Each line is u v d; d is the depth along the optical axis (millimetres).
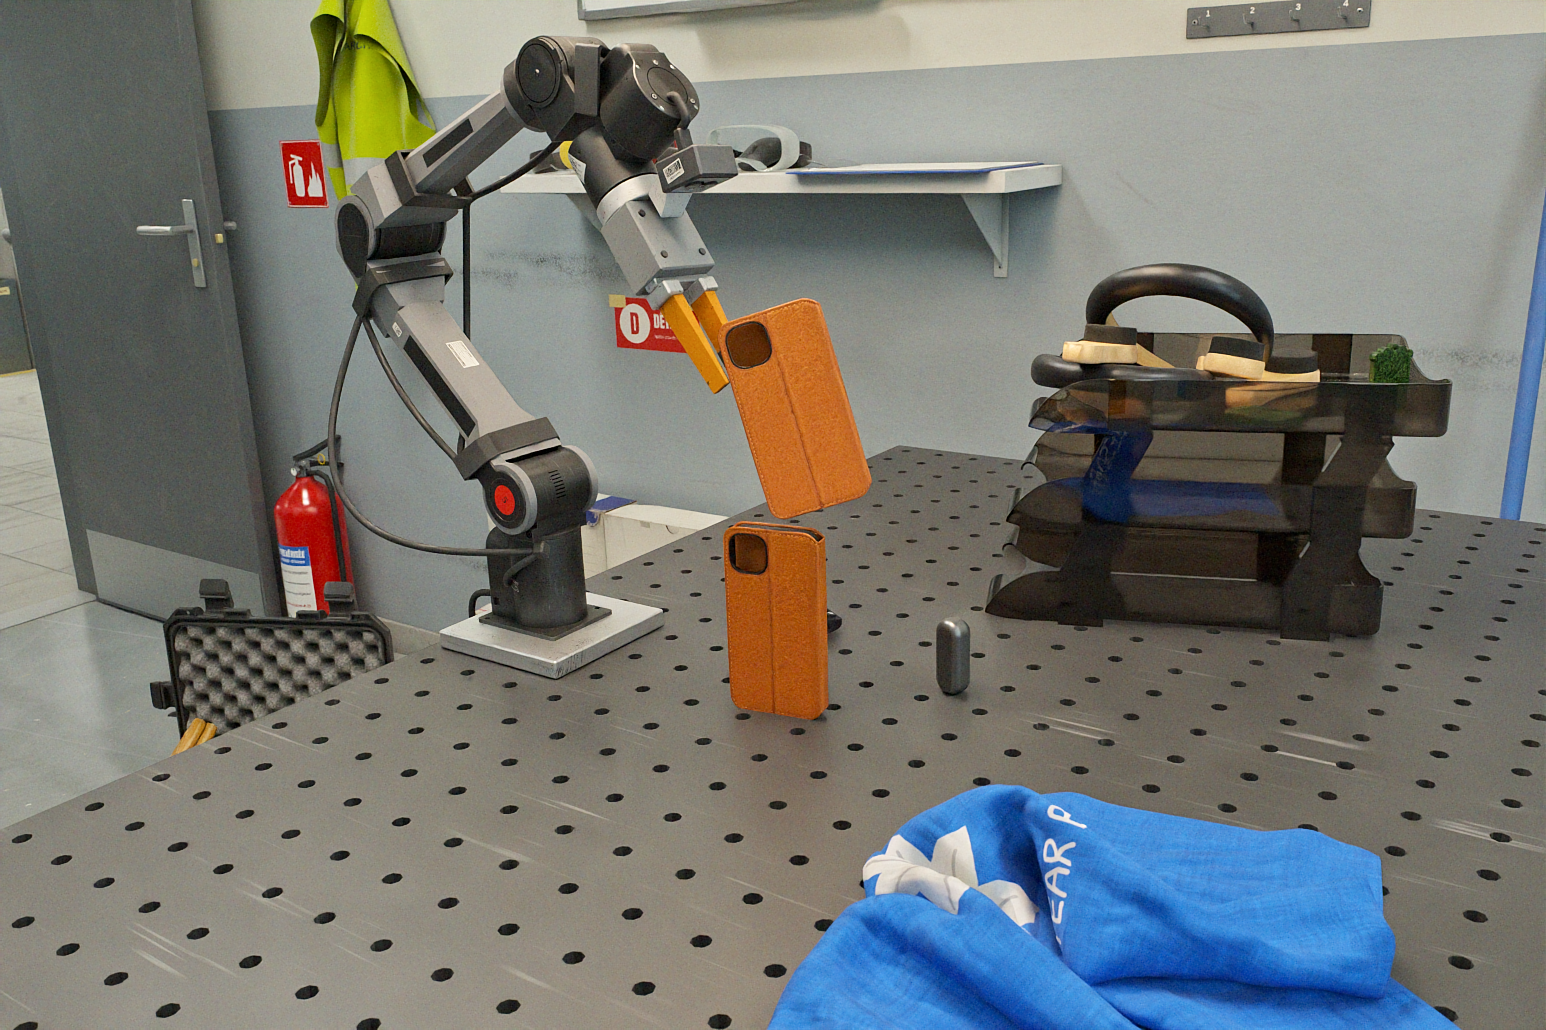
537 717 1043
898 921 685
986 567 1349
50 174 3293
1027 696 1048
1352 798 877
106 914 798
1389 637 1137
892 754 961
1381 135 1759
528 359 2772
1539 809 855
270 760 987
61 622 3570
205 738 2160
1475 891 770
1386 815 855
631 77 952
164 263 3108
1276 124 1830
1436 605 1204
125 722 2938
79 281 3341
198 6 3102
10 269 7546
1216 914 709
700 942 758
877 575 1337
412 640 3227
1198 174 1906
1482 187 1708
